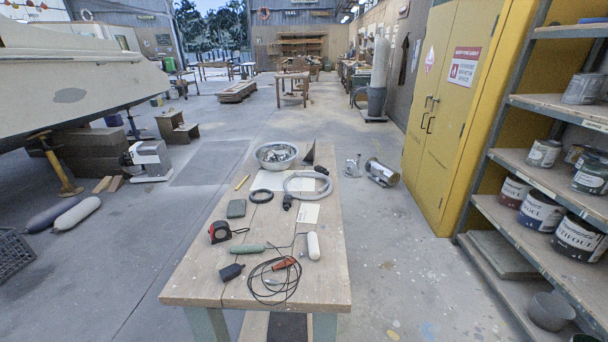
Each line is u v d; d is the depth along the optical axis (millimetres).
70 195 2828
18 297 1700
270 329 1235
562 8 1360
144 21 14737
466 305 1598
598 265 1248
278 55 14985
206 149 4051
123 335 1462
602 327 1002
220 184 3026
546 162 1363
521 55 1411
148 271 1868
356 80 6082
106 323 1527
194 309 733
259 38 14604
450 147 1862
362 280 1774
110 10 14439
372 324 1495
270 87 9770
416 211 2489
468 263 1898
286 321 1280
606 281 1167
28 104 2284
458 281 1757
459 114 1750
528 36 1370
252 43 14747
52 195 2851
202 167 3454
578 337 1201
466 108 1668
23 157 3836
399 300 1632
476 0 1599
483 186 1888
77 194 2862
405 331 1458
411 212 2476
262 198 1083
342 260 767
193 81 8223
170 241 2152
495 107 1612
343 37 14361
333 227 906
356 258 1957
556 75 1511
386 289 1706
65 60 2524
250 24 14289
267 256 786
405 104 4497
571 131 1548
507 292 1534
